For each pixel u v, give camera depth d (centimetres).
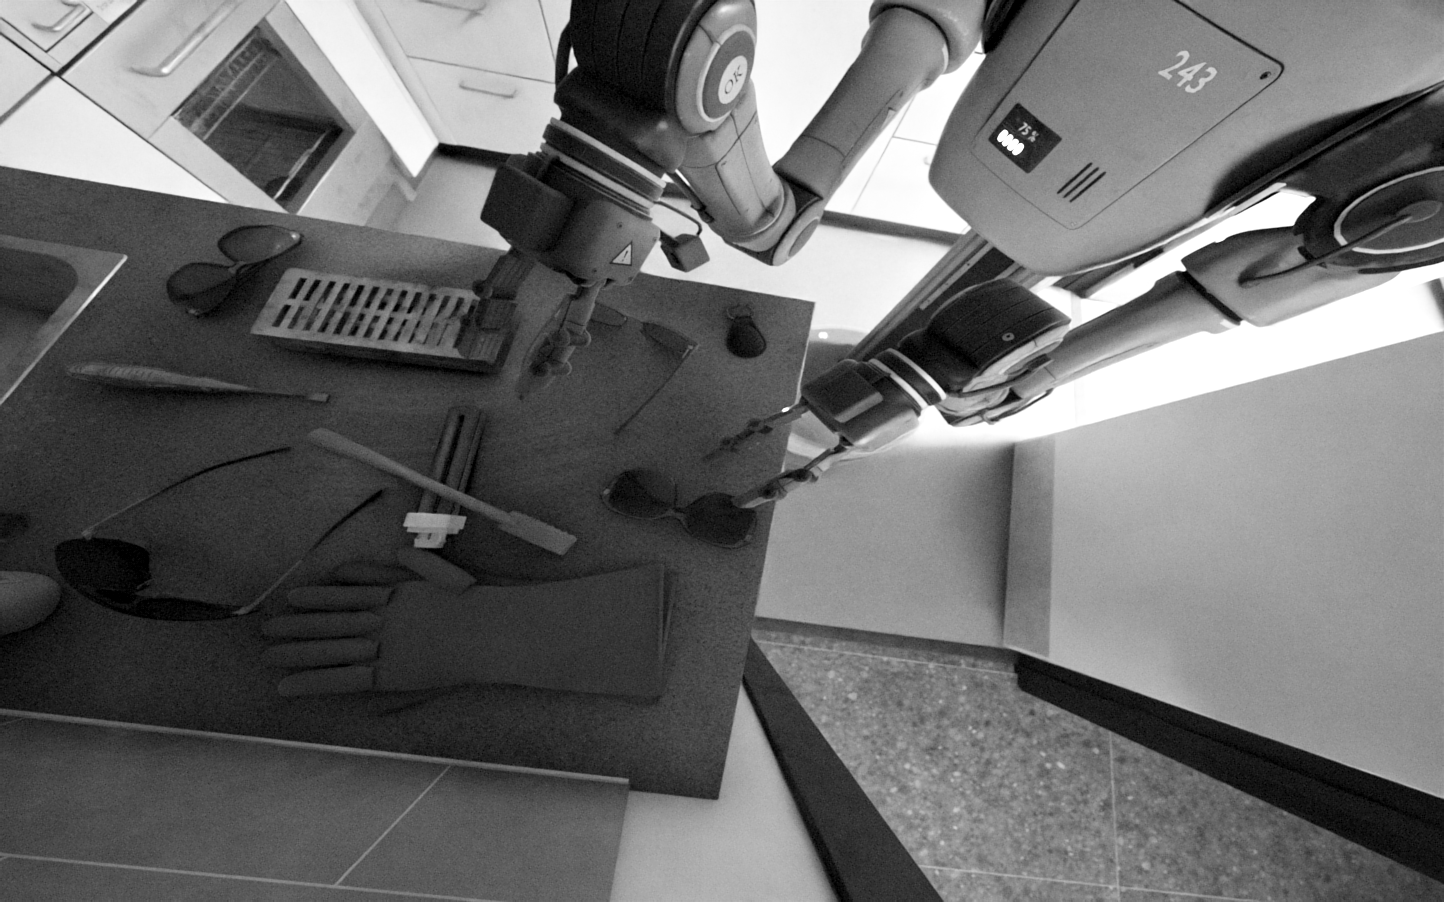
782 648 121.7
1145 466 102.4
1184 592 87.1
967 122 44.4
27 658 32.8
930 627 127.2
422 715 33.9
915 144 130.6
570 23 18.6
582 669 34.3
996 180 45.0
